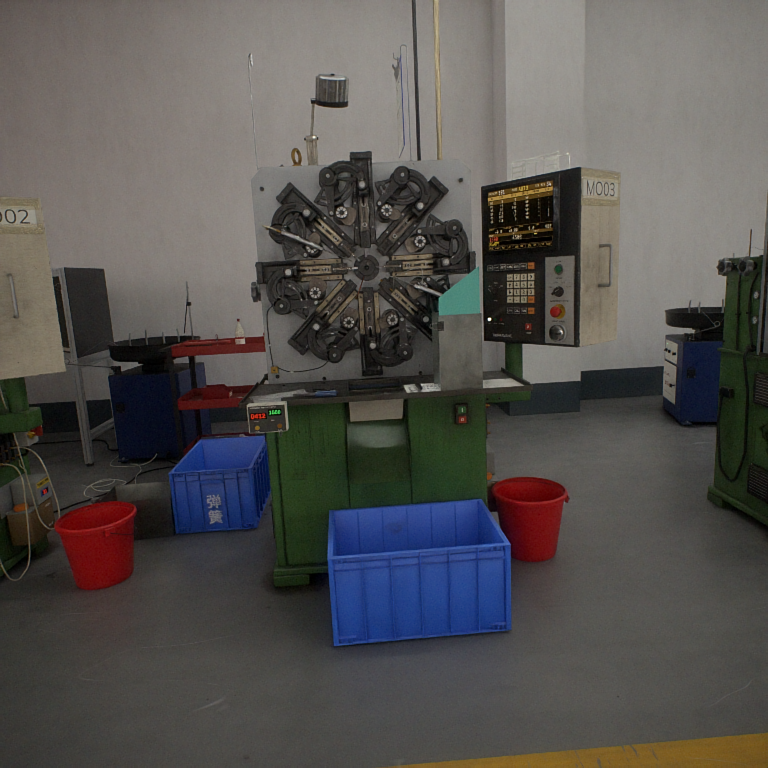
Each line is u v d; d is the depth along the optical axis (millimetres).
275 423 1948
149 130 4687
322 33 4628
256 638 1994
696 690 1648
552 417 4730
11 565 2503
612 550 2480
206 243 4869
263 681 1778
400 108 2214
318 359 2384
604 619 2000
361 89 4719
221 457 3393
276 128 4737
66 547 2339
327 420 2227
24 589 2407
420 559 1882
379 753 1487
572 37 4343
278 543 2306
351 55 4669
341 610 1909
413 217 2261
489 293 2324
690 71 4832
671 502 2942
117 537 2366
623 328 5195
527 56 4350
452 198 2298
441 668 1795
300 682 1765
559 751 1465
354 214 2201
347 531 2253
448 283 2249
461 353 2015
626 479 3287
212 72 4636
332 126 4757
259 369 5083
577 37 4345
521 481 2619
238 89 4669
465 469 2293
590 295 2059
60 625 2133
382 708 1641
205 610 2182
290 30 4612
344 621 1916
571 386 4829
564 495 2385
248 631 2037
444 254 2228
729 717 1545
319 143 4775
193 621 2115
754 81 4874
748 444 2643
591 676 1726
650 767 1405
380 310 2362
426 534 2279
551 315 2072
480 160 4868
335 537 2251
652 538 2569
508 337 2282
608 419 4580
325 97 2187
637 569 2315
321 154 4792
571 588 2203
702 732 1501
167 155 4729
